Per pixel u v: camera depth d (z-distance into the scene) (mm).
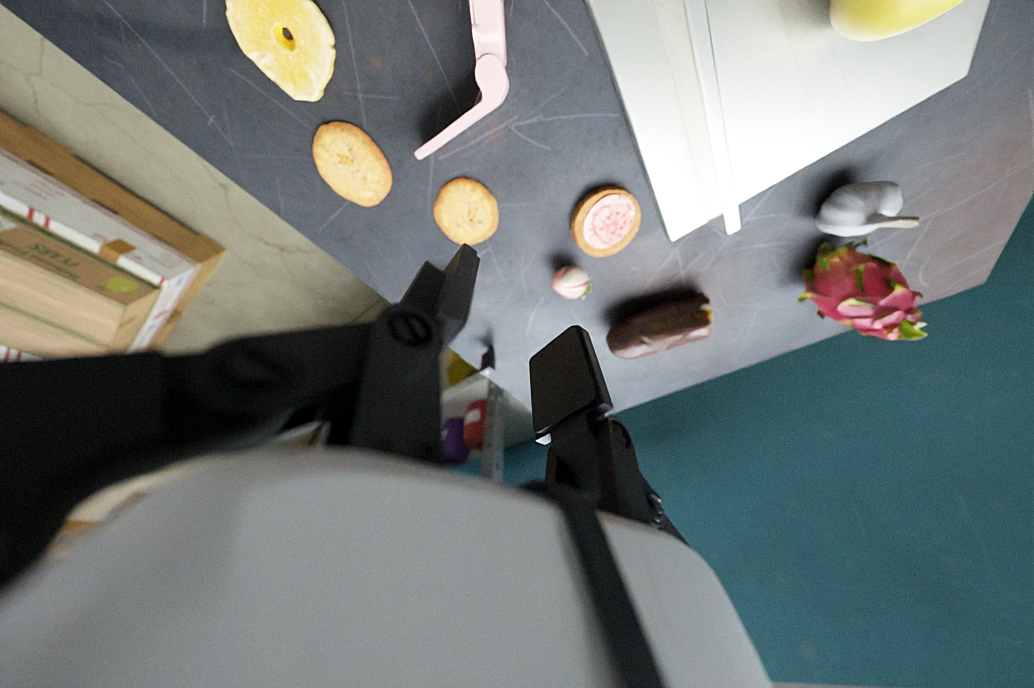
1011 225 310
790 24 193
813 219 301
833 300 311
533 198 280
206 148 245
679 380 497
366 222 293
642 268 338
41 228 808
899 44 201
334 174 255
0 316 886
